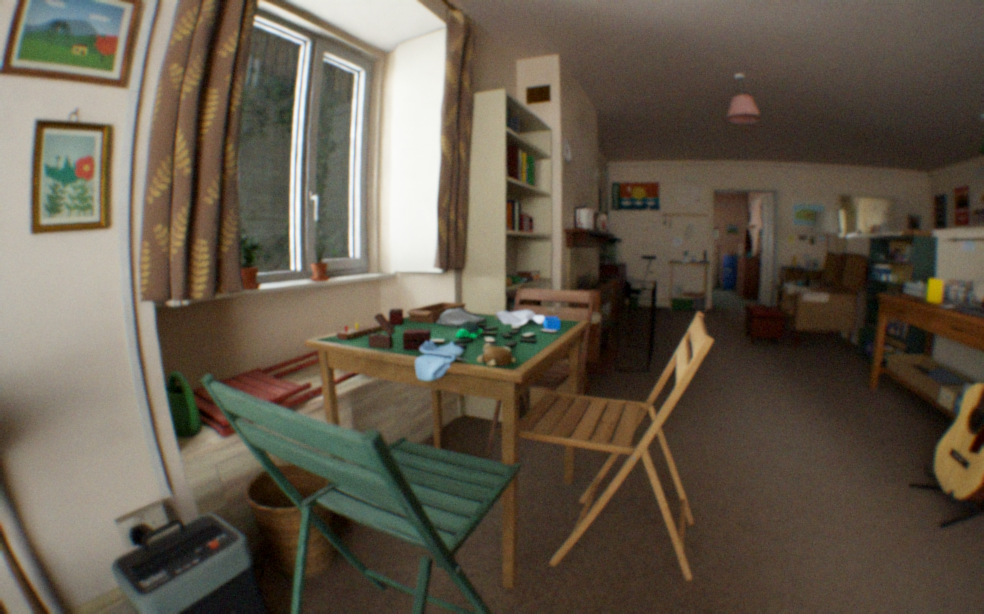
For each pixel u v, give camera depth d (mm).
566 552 1207
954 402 1389
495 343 1234
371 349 1142
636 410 1304
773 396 2469
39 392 536
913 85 2187
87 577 542
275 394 1290
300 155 1957
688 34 2360
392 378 1136
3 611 162
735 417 2205
